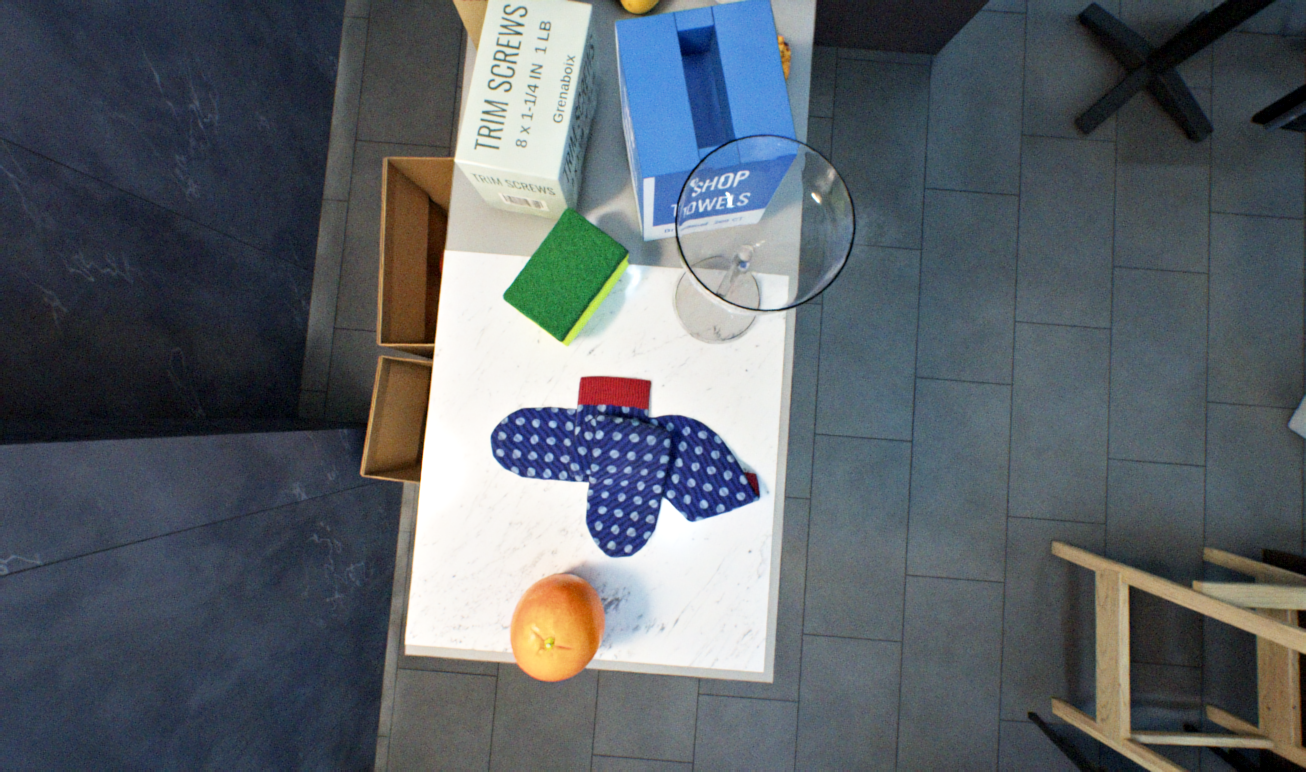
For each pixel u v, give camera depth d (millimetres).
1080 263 1254
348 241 1251
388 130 1267
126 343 813
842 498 1220
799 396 1234
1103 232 1258
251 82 1017
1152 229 1259
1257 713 1196
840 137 1270
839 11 1149
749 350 382
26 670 481
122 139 784
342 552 986
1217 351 1243
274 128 1085
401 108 1270
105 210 768
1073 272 1253
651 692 1194
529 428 373
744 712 1192
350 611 1031
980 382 1237
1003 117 1274
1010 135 1271
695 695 1194
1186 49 1150
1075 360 1241
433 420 378
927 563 1213
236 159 995
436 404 379
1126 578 1035
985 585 1210
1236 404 1236
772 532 376
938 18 1146
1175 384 1238
